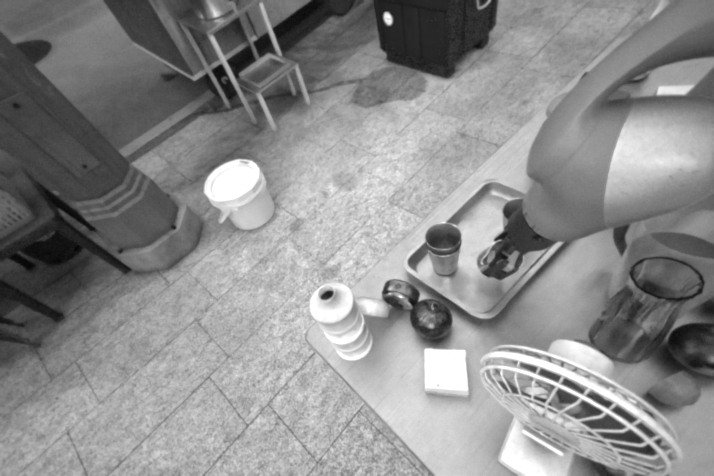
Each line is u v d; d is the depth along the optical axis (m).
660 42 0.400
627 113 0.436
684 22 0.391
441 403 0.707
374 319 0.832
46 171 1.699
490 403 0.690
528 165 0.501
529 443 0.623
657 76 1.046
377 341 0.802
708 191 0.418
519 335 0.745
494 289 0.808
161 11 2.495
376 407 0.728
